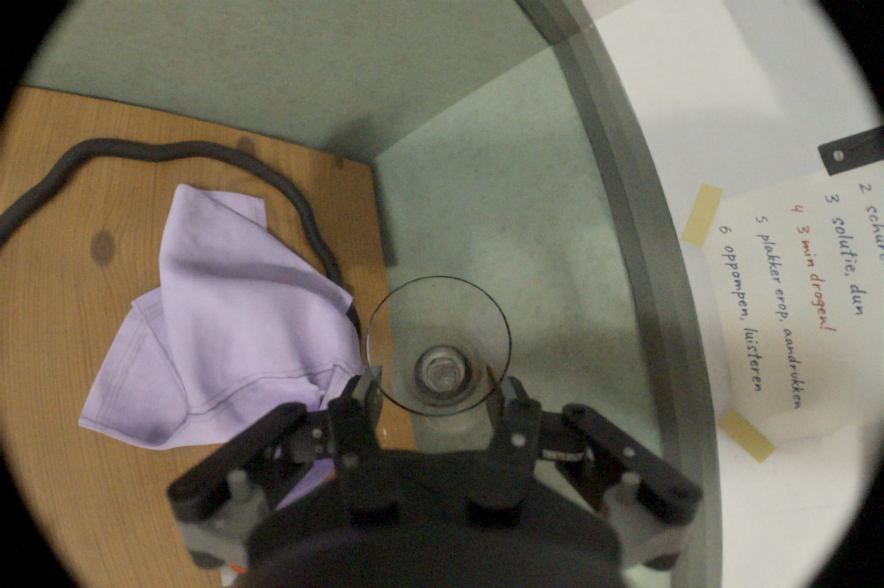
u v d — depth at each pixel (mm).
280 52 244
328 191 359
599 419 113
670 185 234
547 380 297
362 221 386
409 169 403
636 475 82
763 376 192
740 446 199
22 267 148
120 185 206
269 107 304
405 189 407
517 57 301
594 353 272
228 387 230
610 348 264
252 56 239
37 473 130
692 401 214
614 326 262
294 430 111
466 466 92
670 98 229
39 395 144
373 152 428
